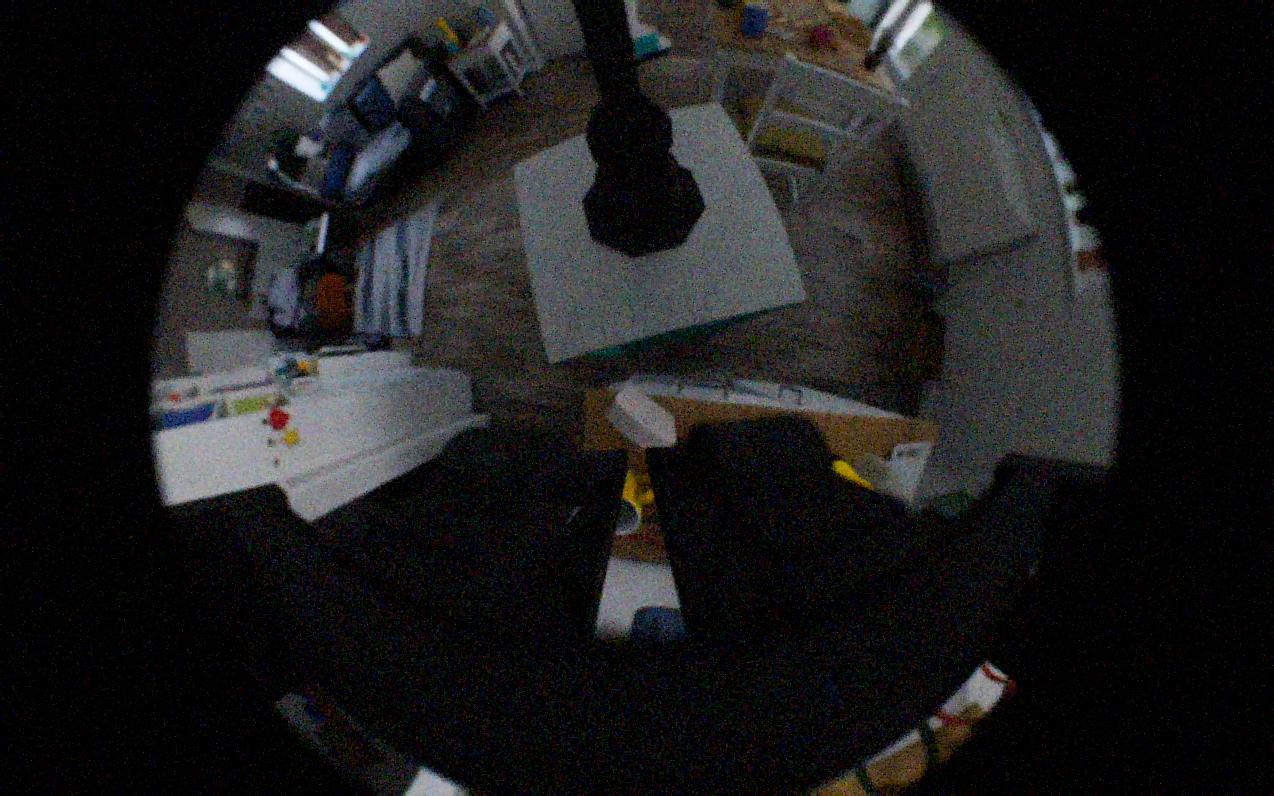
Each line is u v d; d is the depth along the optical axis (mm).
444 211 1190
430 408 1030
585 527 59
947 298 697
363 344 1179
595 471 52
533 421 1329
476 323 1284
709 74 767
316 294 1081
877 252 864
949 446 682
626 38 71
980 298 466
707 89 808
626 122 154
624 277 345
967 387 595
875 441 341
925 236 741
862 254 890
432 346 1372
